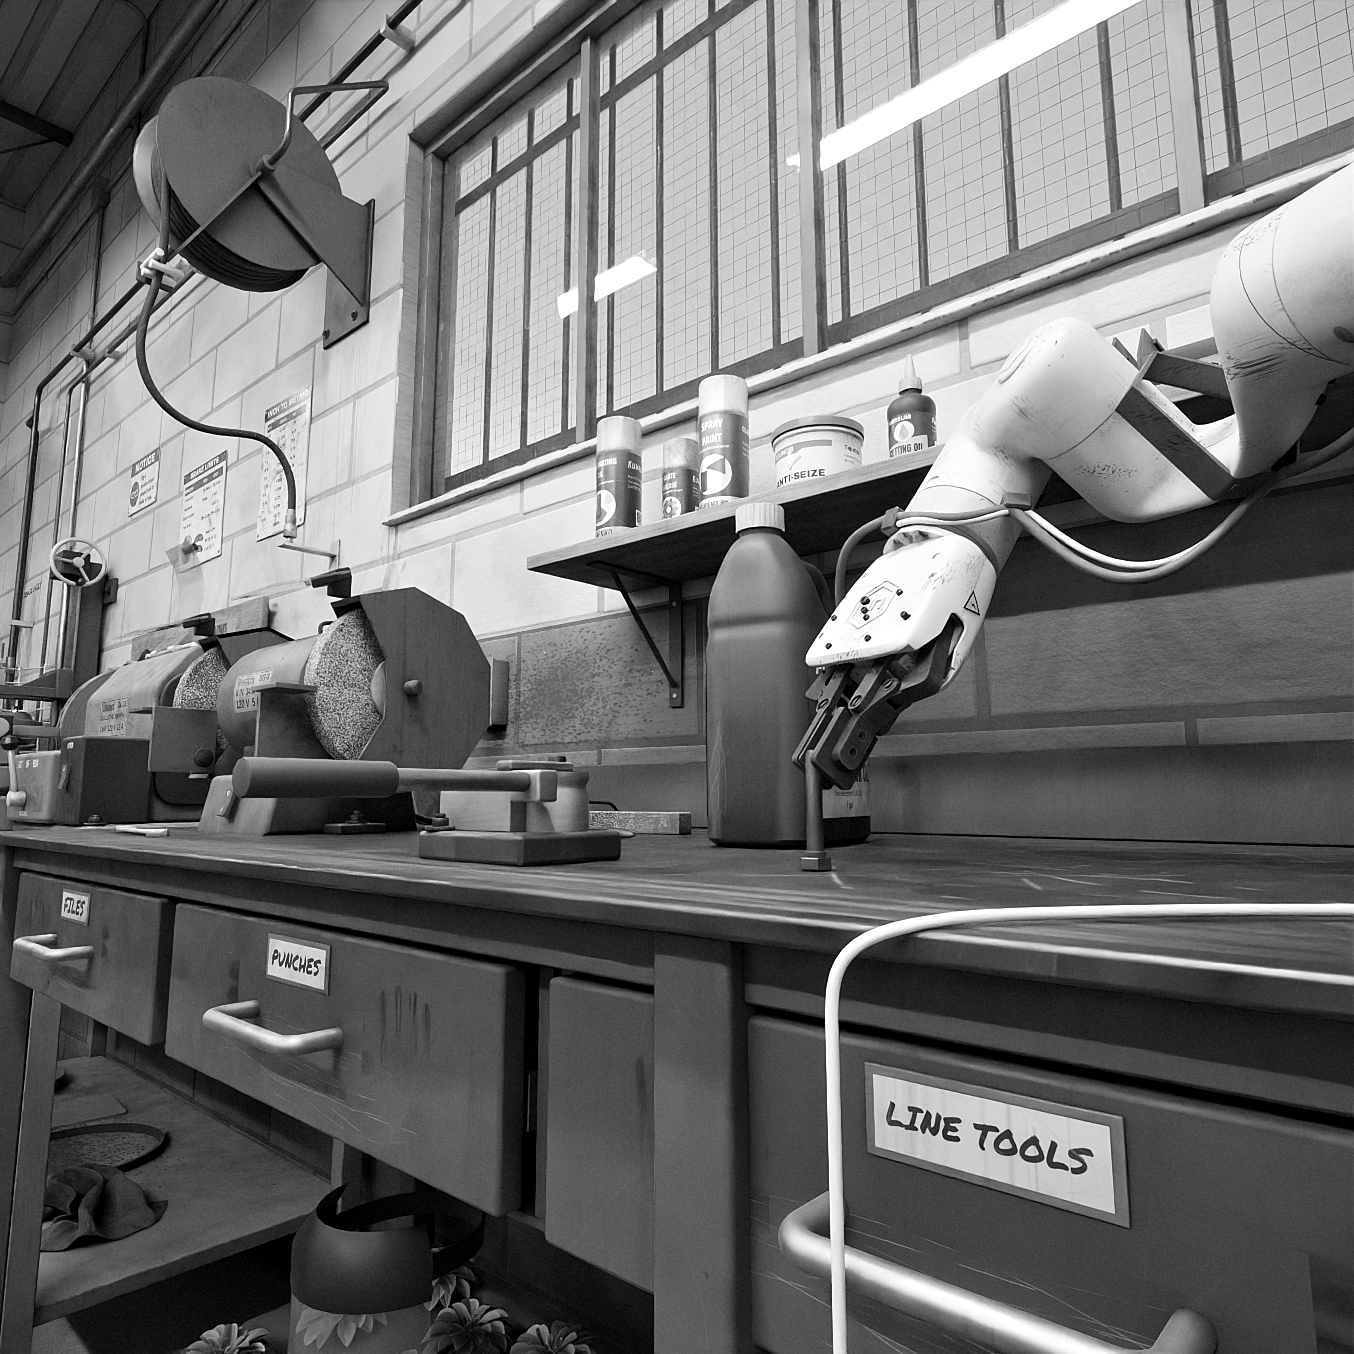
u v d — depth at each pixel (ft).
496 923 1.606
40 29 11.717
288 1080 2.045
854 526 3.448
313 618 6.813
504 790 1.861
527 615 5.113
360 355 6.756
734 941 1.235
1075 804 2.972
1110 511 1.929
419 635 3.433
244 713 3.702
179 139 5.924
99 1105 6.974
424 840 2.075
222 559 8.082
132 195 11.112
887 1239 1.074
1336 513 2.655
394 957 1.817
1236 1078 0.856
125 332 10.713
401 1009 1.782
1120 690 2.995
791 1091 1.181
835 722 1.777
